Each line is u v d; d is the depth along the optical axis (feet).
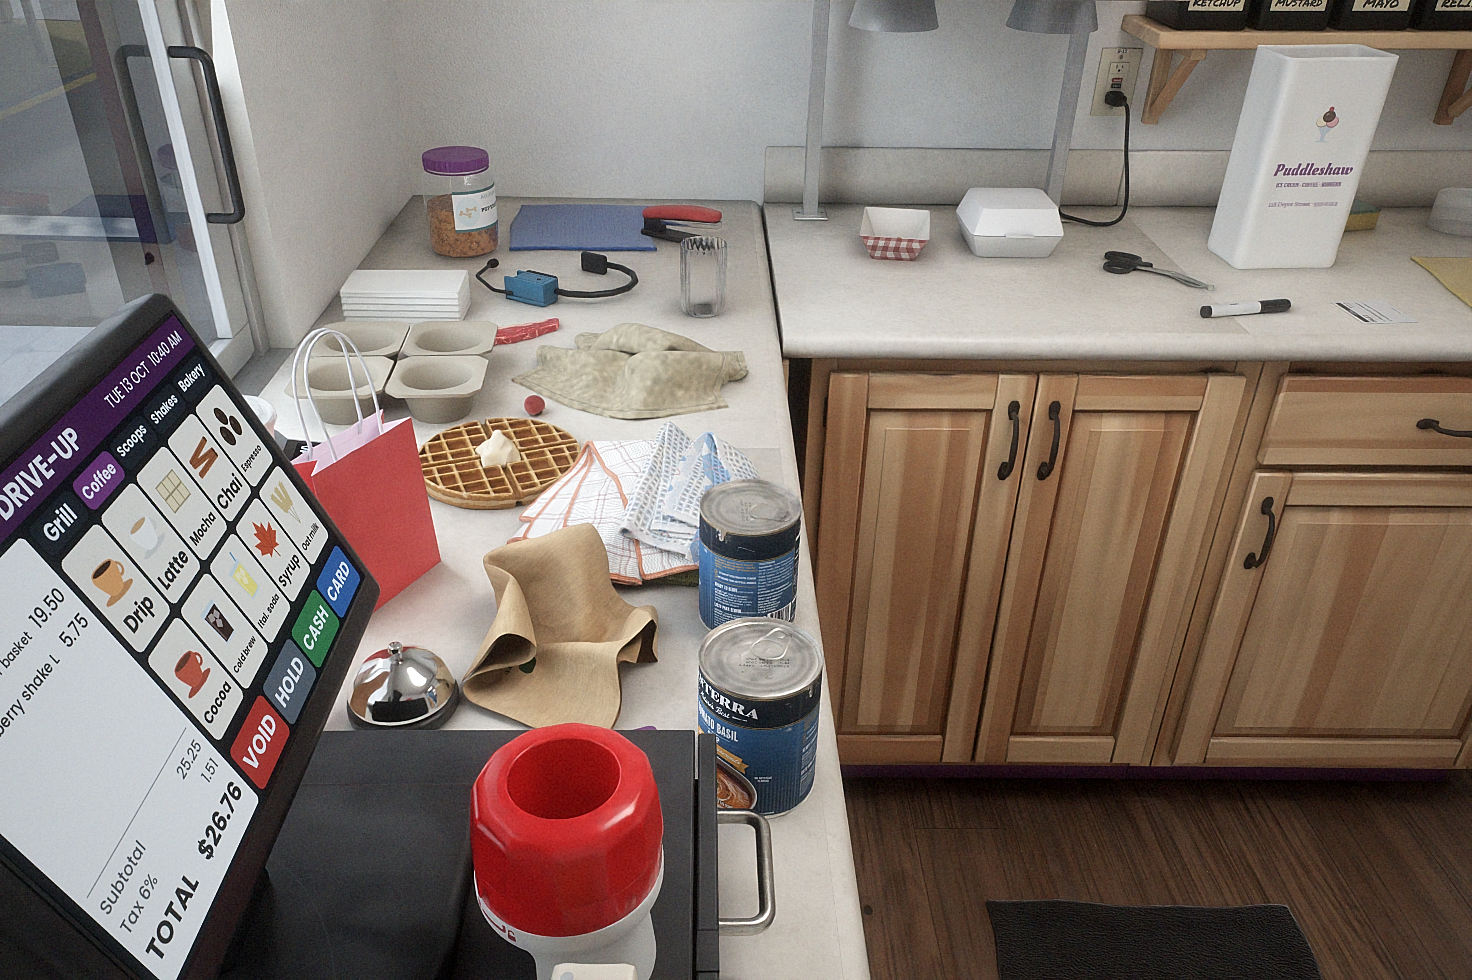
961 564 5.896
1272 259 5.966
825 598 5.950
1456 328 5.317
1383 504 5.719
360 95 5.838
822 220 6.594
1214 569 5.986
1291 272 5.949
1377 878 6.482
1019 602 5.988
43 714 1.306
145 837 1.382
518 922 1.693
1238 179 5.935
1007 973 5.846
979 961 5.942
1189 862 6.540
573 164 6.793
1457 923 6.237
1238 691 6.355
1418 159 6.819
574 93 6.586
